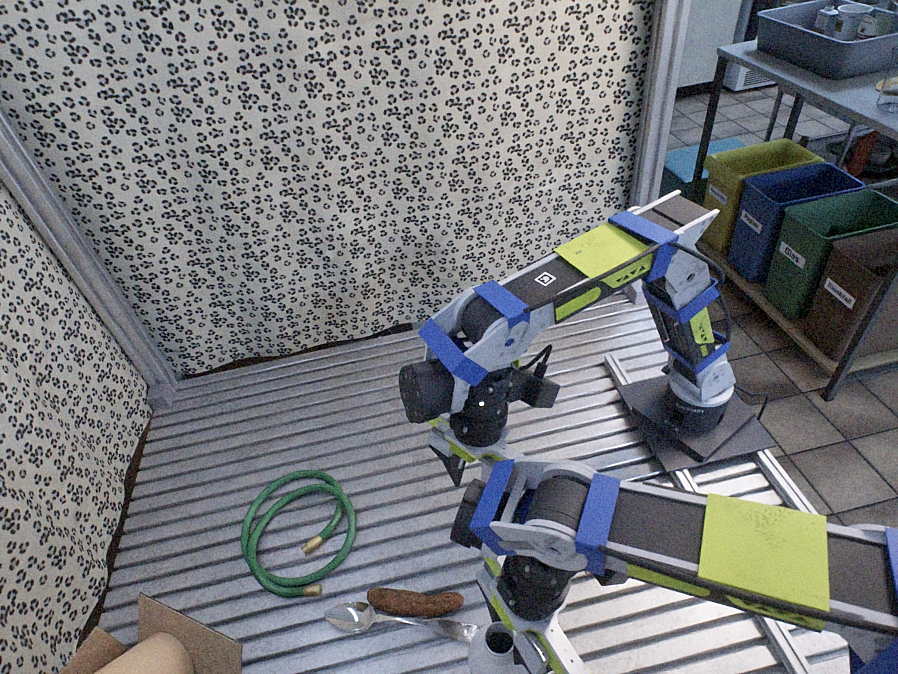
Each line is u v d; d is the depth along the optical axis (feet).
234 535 2.945
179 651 1.913
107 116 2.752
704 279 2.150
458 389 1.788
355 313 3.842
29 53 2.502
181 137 2.873
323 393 3.632
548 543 1.411
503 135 3.198
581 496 1.441
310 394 3.672
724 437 2.891
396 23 2.729
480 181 3.352
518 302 1.754
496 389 1.873
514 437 3.204
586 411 3.283
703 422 2.891
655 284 2.147
